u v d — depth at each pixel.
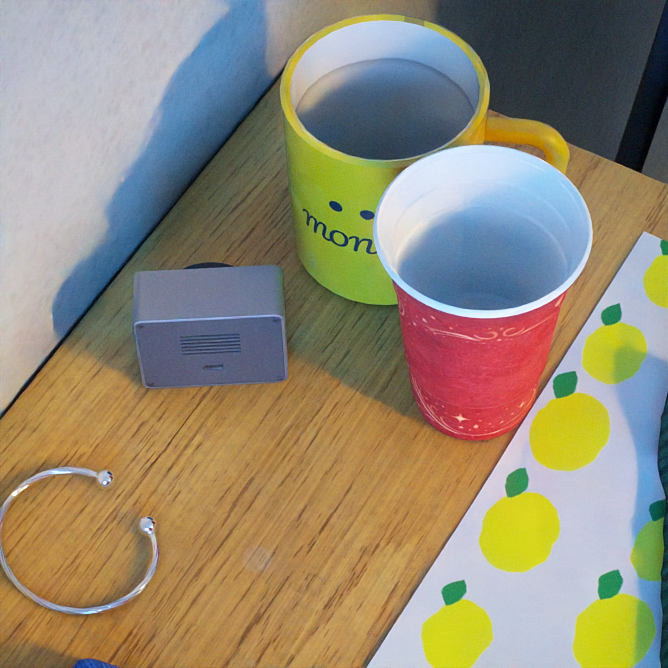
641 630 0.724
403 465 0.771
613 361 0.796
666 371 0.793
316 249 0.799
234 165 0.863
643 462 0.766
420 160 0.719
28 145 0.718
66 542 0.754
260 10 0.850
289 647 0.726
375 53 0.796
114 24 0.737
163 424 0.785
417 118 0.823
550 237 0.732
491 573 0.741
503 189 0.733
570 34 1.314
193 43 0.805
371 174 0.739
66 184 0.758
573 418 0.780
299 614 0.734
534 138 0.760
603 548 0.745
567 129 1.416
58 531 0.757
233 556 0.749
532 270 0.755
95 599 0.739
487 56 1.170
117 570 0.746
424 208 0.734
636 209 0.844
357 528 0.755
